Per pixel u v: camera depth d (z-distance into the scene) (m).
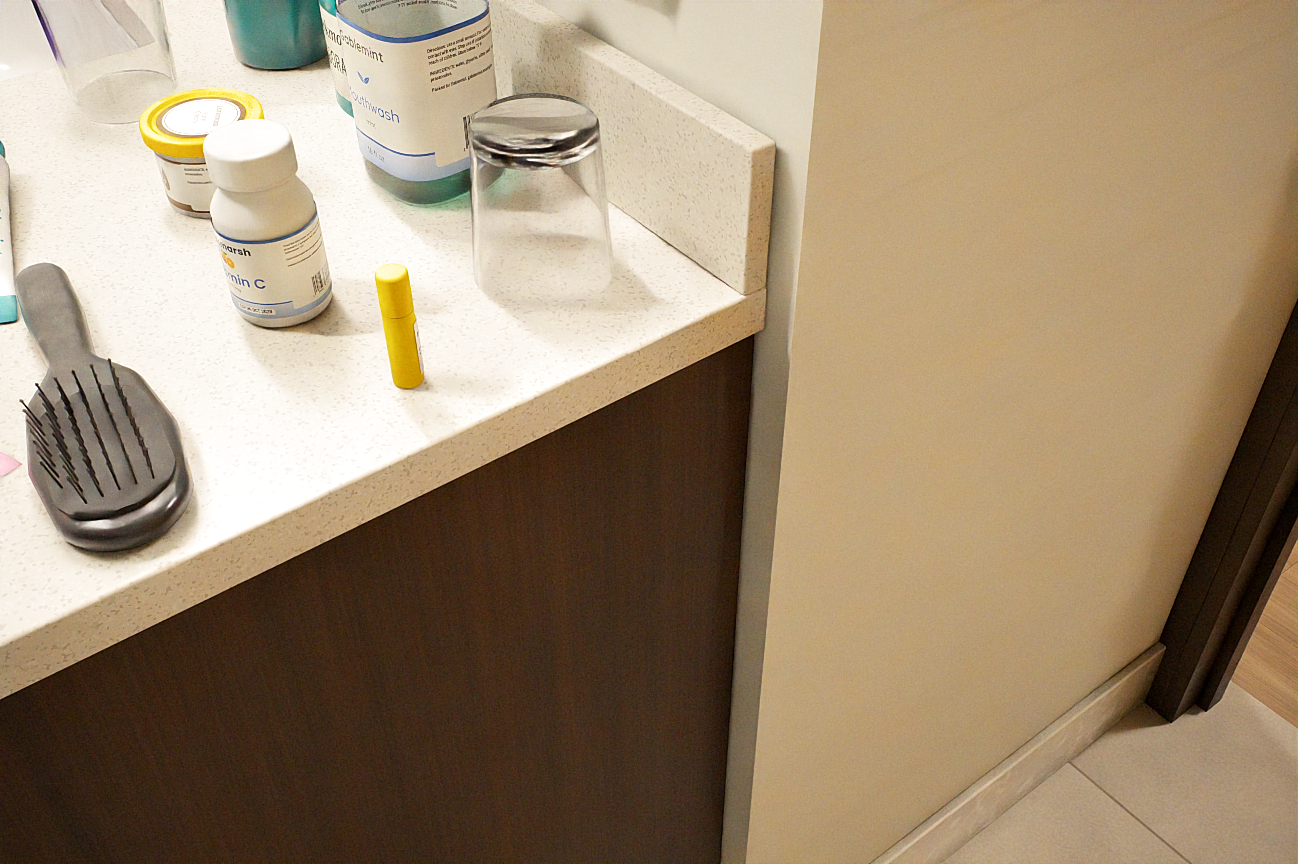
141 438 0.564
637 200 0.756
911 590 1.003
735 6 0.645
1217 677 1.510
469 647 0.735
